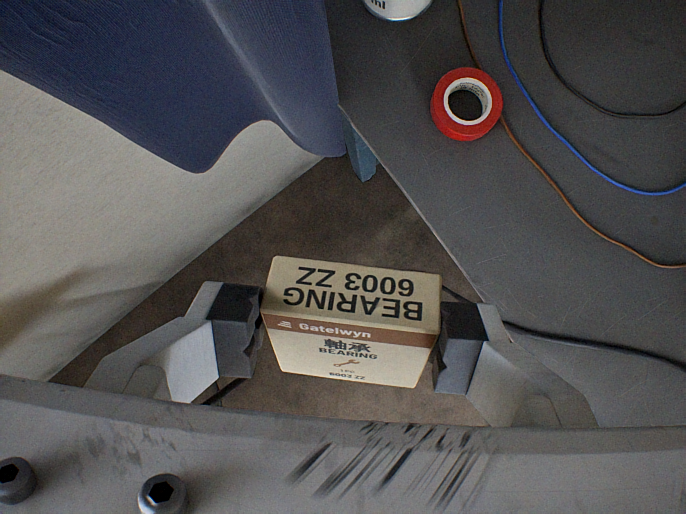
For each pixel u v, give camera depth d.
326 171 1.210
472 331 0.099
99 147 0.472
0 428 0.056
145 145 0.457
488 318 0.103
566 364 0.353
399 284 0.110
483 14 0.348
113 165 0.526
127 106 0.359
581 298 0.350
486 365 0.096
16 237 0.501
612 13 0.339
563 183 0.348
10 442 0.054
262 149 0.839
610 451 0.060
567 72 0.345
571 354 0.352
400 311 0.106
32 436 0.056
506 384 0.091
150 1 0.276
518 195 0.351
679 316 0.344
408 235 1.201
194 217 0.923
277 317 0.108
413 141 0.355
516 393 0.089
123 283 0.982
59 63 0.267
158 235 0.867
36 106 0.348
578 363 0.352
